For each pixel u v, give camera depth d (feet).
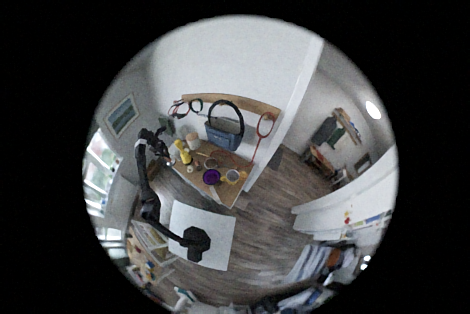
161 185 4.178
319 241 3.181
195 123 2.338
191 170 2.119
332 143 3.841
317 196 5.111
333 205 1.922
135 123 1.683
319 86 1.614
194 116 2.086
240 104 1.302
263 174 5.452
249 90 1.040
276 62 0.390
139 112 1.522
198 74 0.851
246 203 4.522
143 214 0.435
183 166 2.240
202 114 1.912
